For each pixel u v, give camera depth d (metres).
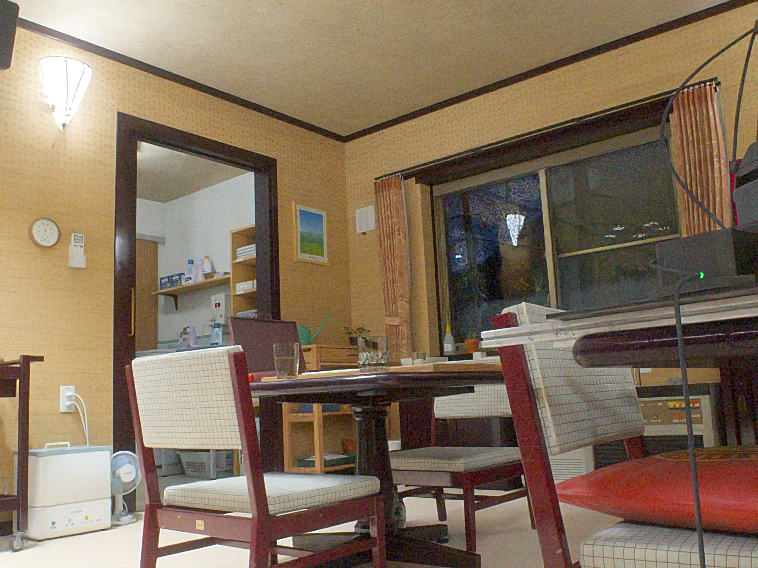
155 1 3.239
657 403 3.131
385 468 2.204
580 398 1.149
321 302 4.685
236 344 2.476
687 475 0.936
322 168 4.874
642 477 0.988
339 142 5.055
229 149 4.223
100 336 3.427
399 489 3.959
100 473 3.013
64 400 3.231
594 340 0.746
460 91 4.408
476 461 2.376
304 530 1.654
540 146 4.069
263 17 3.435
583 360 0.753
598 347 0.740
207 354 1.614
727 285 0.625
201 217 6.119
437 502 2.891
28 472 2.849
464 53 3.910
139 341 6.070
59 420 3.209
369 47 3.792
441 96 4.470
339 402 2.123
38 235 3.236
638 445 1.341
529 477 1.014
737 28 3.433
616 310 0.724
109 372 3.438
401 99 4.487
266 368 2.541
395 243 4.502
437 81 4.250
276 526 1.590
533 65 4.092
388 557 2.134
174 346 6.009
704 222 3.345
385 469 2.203
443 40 3.753
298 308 4.511
